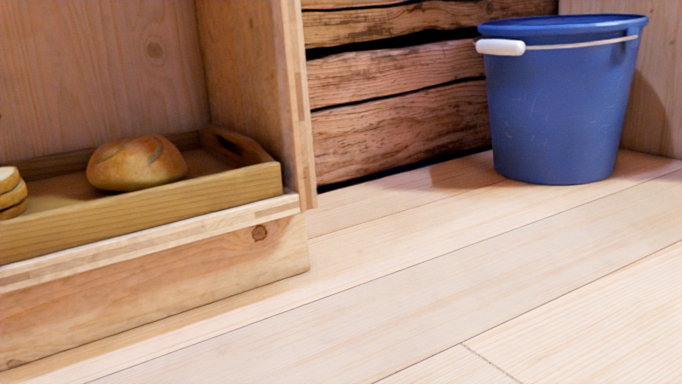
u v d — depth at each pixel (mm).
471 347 465
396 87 880
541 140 793
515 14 976
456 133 969
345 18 811
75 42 624
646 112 912
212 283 557
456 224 706
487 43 778
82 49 630
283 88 526
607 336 466
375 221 733
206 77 705
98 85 647
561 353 449
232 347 488
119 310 515
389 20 848
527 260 603
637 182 803
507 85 797
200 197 505
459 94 950
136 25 652
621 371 424
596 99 758
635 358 437
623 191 774
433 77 911
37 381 461
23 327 476
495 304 525
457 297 541
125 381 453
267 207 534
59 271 451
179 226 494
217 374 454
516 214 723
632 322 482
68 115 639
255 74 574
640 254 598
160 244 489
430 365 446
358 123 858
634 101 925
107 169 537
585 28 713
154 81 678
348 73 827
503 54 762
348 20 815
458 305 527
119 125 669
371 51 849
